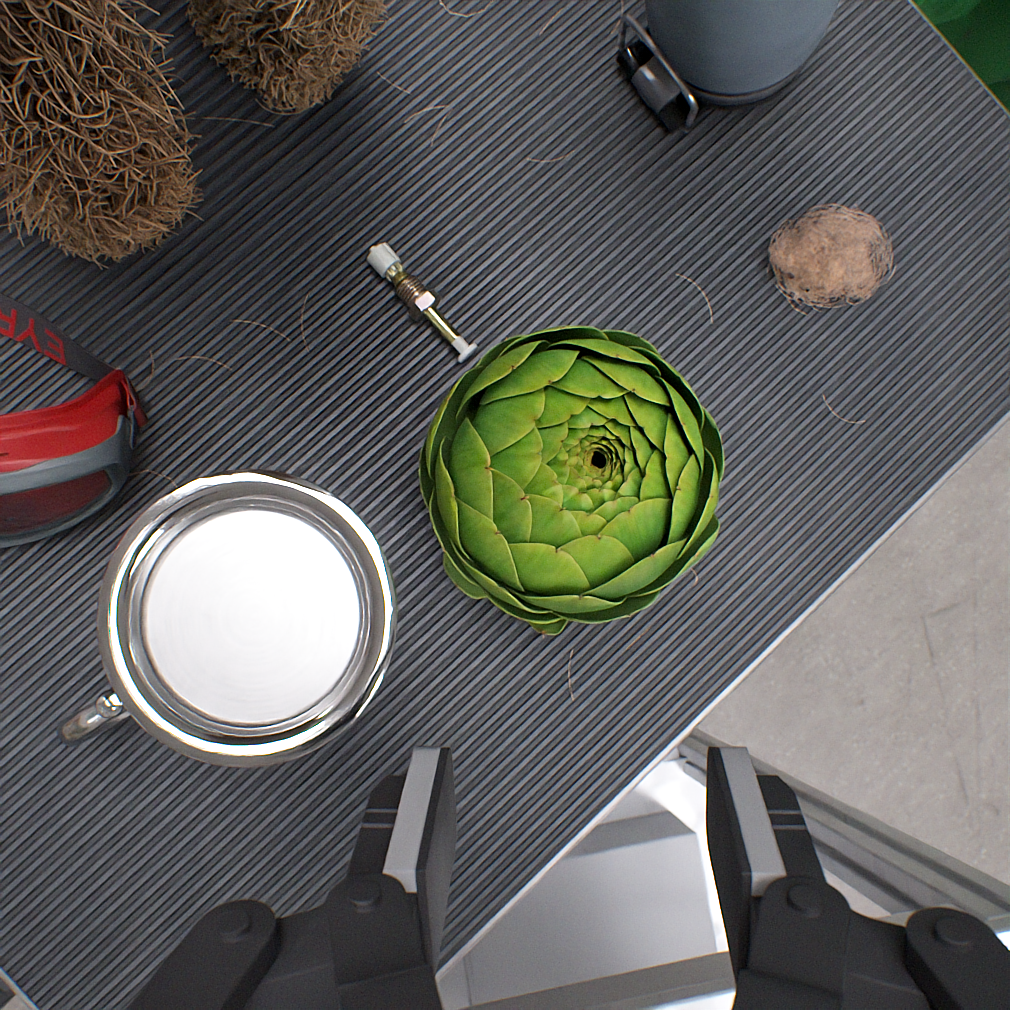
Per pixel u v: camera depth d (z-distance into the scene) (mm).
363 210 457
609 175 470
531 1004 554
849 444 474
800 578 467
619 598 363
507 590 377
